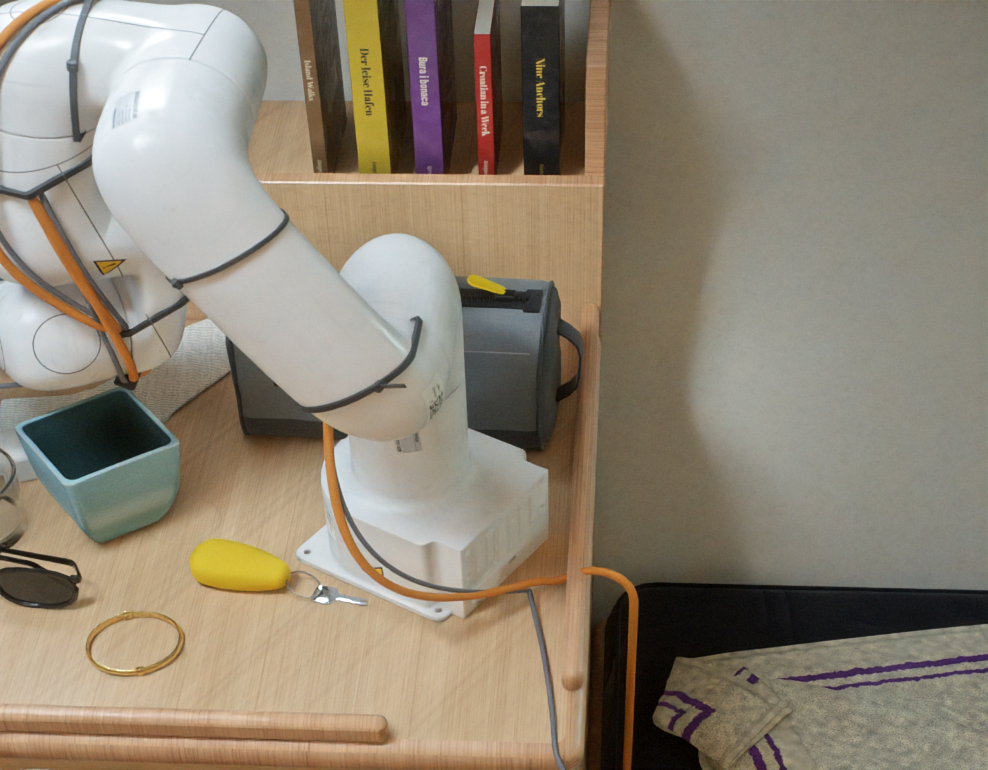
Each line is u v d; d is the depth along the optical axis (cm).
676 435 185.8
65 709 126.6
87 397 153.8
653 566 192.0
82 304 124.5
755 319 177.5
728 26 160.9
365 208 152.6
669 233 173.1
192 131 102.2
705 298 176.7
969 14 158.5
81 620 135.6
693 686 172.9
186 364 156.6
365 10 143.2
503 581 137.2
